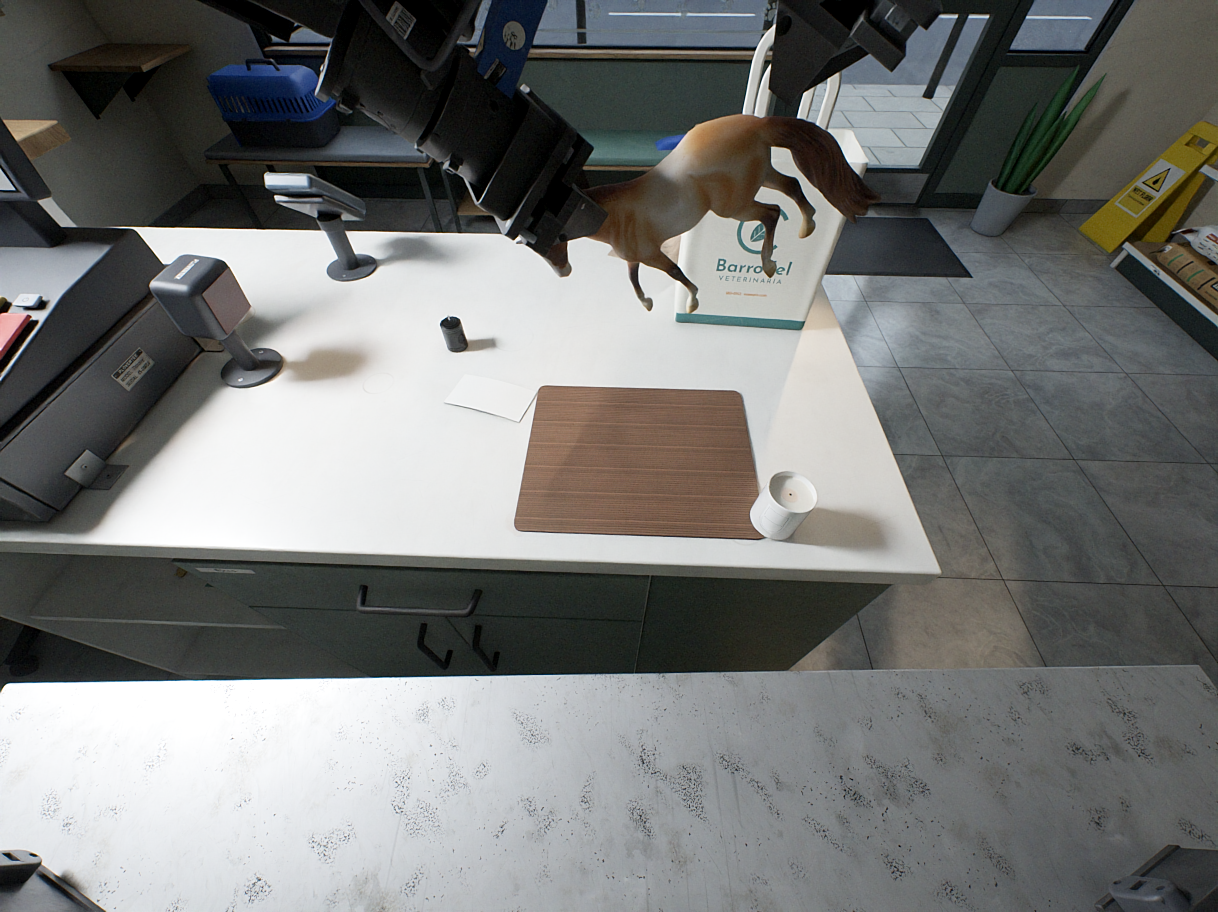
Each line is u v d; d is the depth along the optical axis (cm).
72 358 61.7
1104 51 239.5
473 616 73.5
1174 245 230.6
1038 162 253.1
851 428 69.4
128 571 98.0
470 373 76.6
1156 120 260.8
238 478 63.9
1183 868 36.4
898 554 57.1
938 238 280.4
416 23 23.5
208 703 46.1
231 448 67.1
